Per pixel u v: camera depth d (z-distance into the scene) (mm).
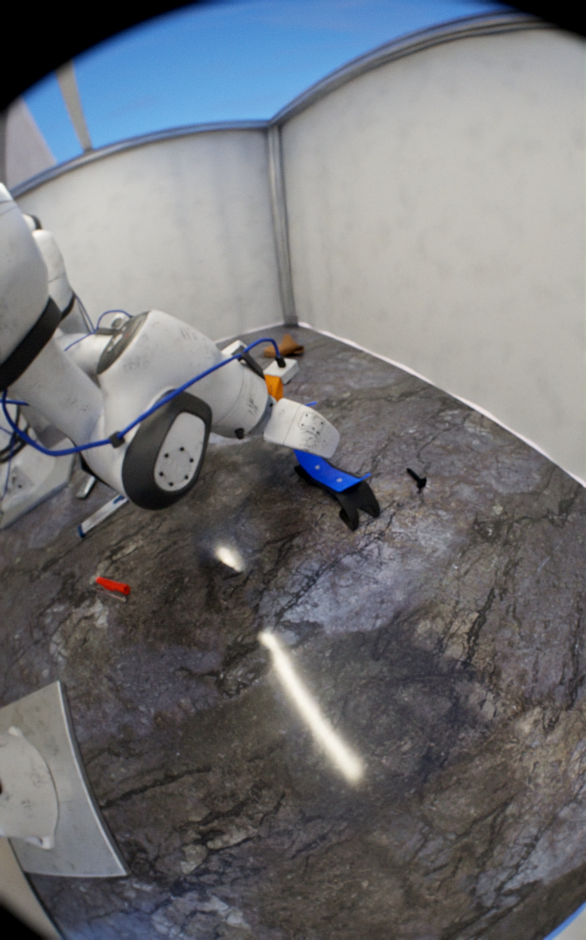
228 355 277
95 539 408
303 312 1075
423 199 406
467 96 141
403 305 650
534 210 265
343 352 852
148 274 702
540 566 361
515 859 126
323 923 92
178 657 294
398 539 402
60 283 258
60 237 383
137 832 139
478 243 392
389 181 423
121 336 172
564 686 252
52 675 246
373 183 452
